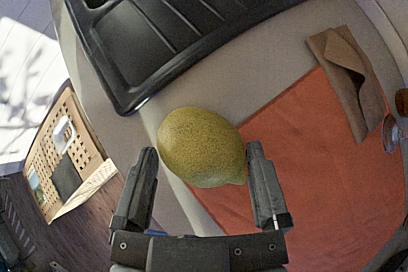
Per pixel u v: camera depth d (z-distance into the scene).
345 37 0.164
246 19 0.175
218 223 0.198
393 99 0.160
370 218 0.175
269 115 0.185
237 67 0.186
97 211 1.221
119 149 0.205
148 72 0.194
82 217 1.249
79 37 0.195
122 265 0.059
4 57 0.233
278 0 0.169
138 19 0.191
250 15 0.174
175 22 0.187
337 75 0.160
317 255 0.188
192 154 0.122
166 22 0.188
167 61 0.191
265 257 0.059
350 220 0.180
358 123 0.161
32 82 0.452
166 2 0.183
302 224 0.188
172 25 0.187
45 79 0.513
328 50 0.156
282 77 0.182
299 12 0.172
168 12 0.187
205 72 0.190
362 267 0.178
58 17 0.208
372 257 0.174
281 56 0.180
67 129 0.629
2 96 0.324
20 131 0.559
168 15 0.187
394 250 0.164
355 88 0.161
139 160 0.126
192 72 0.191
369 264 0.176
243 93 0.187
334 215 0.183
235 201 0.194
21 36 0.250
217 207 0.197
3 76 0.277
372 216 0.174
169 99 0.195
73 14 0.196
